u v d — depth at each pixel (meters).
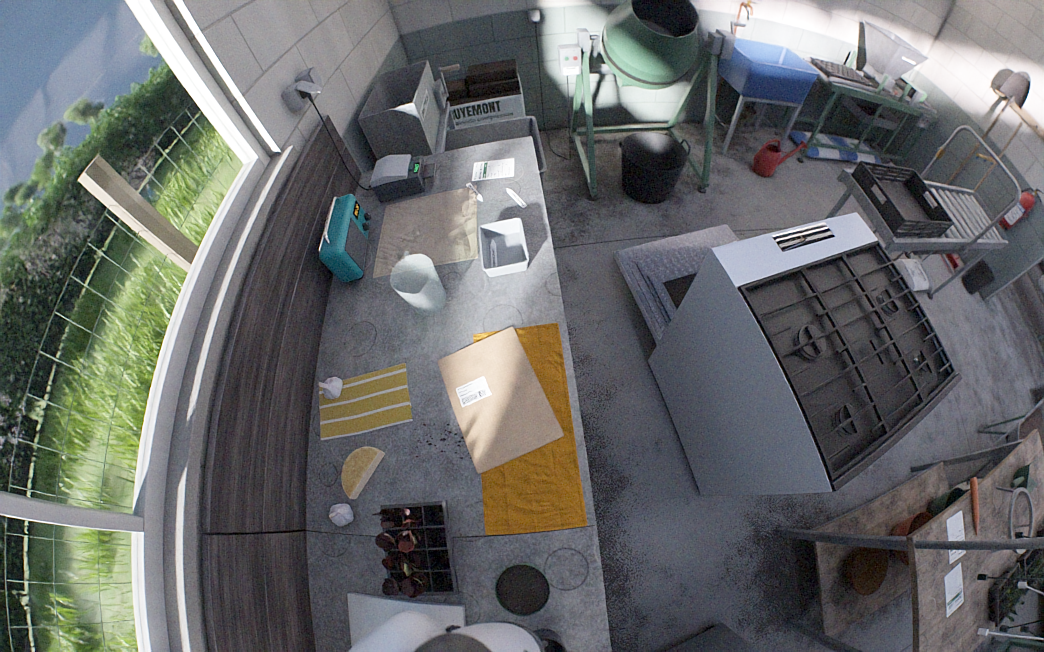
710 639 0.977
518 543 0.643
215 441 0.480
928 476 0.996
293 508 0.653
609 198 2.216
